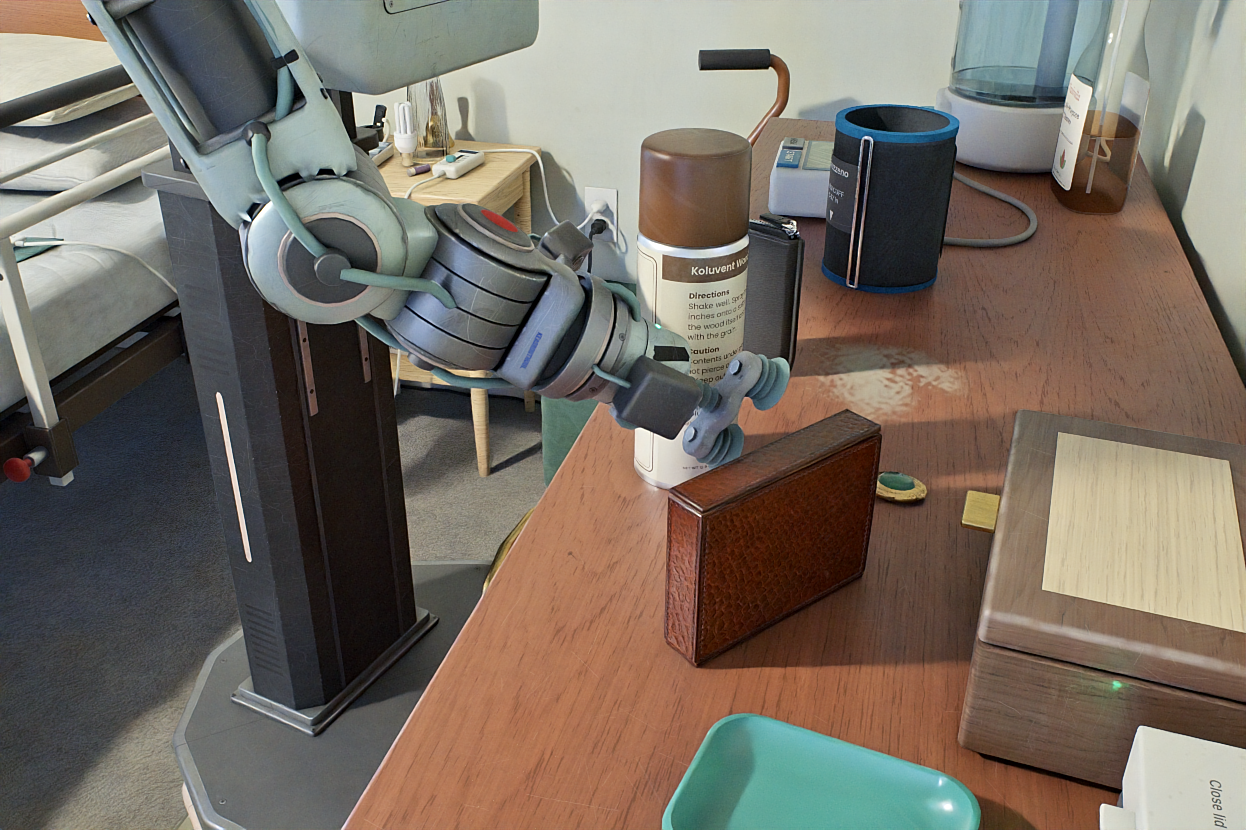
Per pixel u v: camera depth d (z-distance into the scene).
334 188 0.507
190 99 0.496
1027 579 0.516
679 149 0.644
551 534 0.693
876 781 0.511
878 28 2.118
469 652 0.599
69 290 1.820
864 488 0.623
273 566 1.282
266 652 1.360
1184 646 0.477
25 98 1.625
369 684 1.446
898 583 0.653
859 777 0.514
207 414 1.220
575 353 0.588
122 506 2.278
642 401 0.598
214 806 1.280
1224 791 0.435
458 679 0.581
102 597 2.026
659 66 2.252
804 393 0.855
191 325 1.170
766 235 0.835
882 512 0.716
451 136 2.431
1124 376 0.883
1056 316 0.981
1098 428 0.637
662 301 0.678
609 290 0.606
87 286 1.859
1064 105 1.238
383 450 1.372
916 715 0.561
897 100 2.168
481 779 0.523
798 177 1.170
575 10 2.243
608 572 0.660
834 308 0.994
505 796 0.515
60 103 1.680
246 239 0.511
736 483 0.562
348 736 1.373
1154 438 0.628
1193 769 0.445
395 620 1.483
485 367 0.587
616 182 2.385
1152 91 1.505
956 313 0.986
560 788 0.519
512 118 2.378
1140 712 0.491
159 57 0.489
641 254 0.680
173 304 2.131
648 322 0.629
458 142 2.388
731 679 0.582
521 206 2.386
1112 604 0.501
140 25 0.482
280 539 1.269
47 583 2.060
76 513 2.255
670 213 0.651
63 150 1.712
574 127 2.353
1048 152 1.306
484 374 2.267
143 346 2.006
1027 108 1.288
